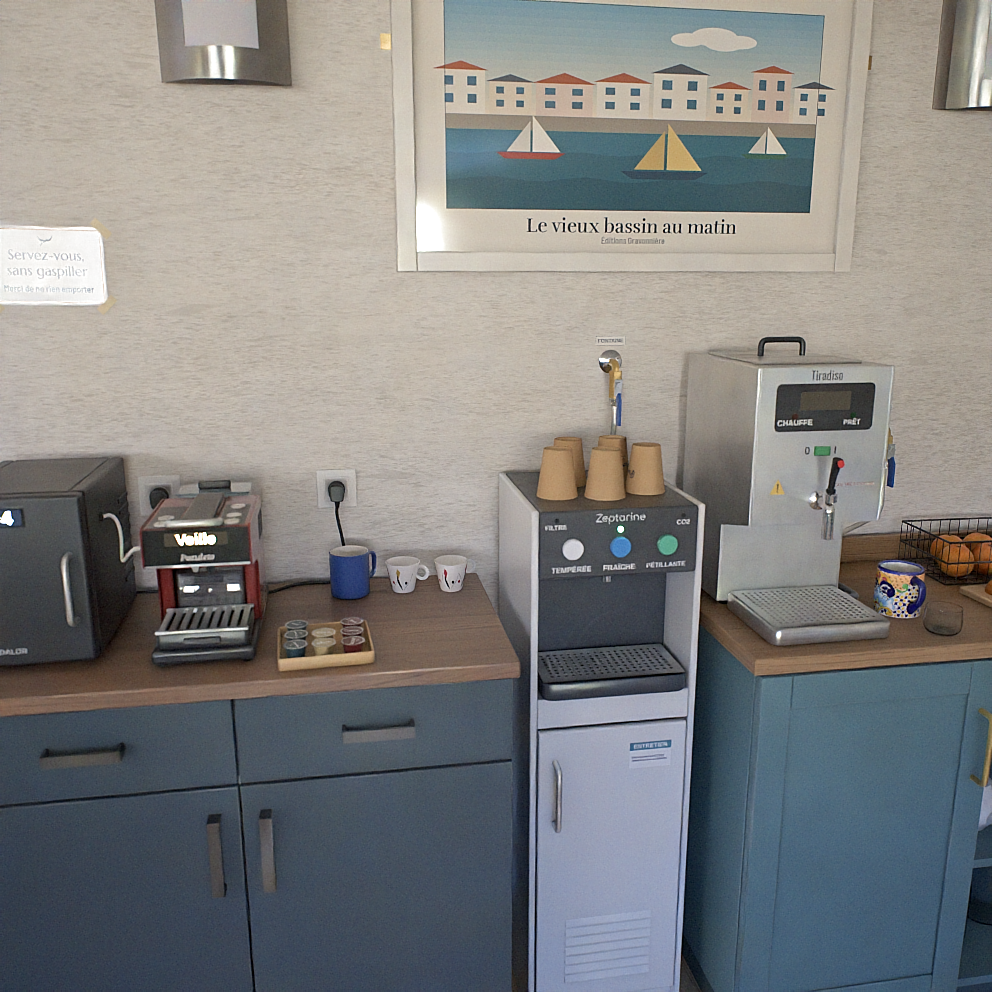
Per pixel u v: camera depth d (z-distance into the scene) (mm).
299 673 1529
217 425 1901
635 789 1820
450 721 1589
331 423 1941
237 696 1500
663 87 1889
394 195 1858
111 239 1785
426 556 2045
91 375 1835
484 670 1566
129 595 1795
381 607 1834
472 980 1719
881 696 1701
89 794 1506
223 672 1532
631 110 1888
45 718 1464
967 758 1769
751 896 1754
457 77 1815
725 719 1812
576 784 1794
